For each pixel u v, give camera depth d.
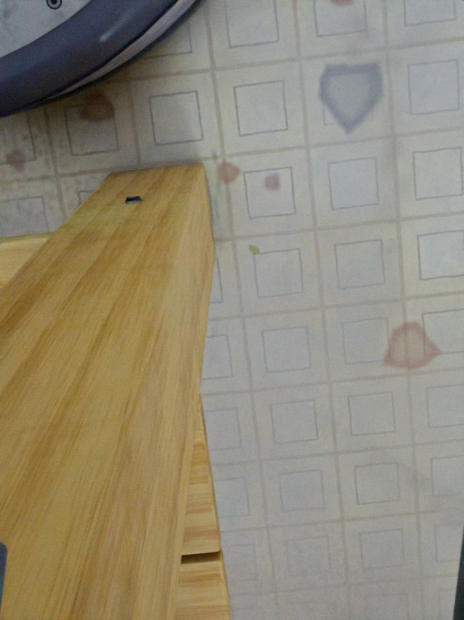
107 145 0.766
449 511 0.864
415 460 0.849
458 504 0.862
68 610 0.169
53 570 0.181
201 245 0.617
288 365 0.822
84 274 0.423
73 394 0.275
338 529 0.872
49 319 0.357
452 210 0.778
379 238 0.786
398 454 0.847
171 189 0.639
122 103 0.755
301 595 0.894
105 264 0.438
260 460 0.851
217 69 0.746
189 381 0.429
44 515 0.204
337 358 0.820
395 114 0.755
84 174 0.773
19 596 0.174
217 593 0.651
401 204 0.777
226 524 0.872
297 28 0.736
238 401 0.834
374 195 0.775
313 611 0.899
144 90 0.752
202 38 0.739
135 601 0.227
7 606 0.171
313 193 0.775
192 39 0.739
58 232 0.533
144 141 0.764
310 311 0.807
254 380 0.827
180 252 0.458
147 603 0.245
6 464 0.232
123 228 0.521
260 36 0.738
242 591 0.894
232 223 0.784
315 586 0.891
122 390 0.273
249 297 0.804
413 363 0.820
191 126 0.760
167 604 0.281
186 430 0.391
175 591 0.302
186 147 0.765
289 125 0.759
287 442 0.845
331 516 0.867
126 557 0.222
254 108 0.755
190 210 0.563
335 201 0.777
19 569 0.183
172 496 0.321
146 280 0.398
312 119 0.757
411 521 0.868
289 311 0.807
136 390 0.275
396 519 0.867
